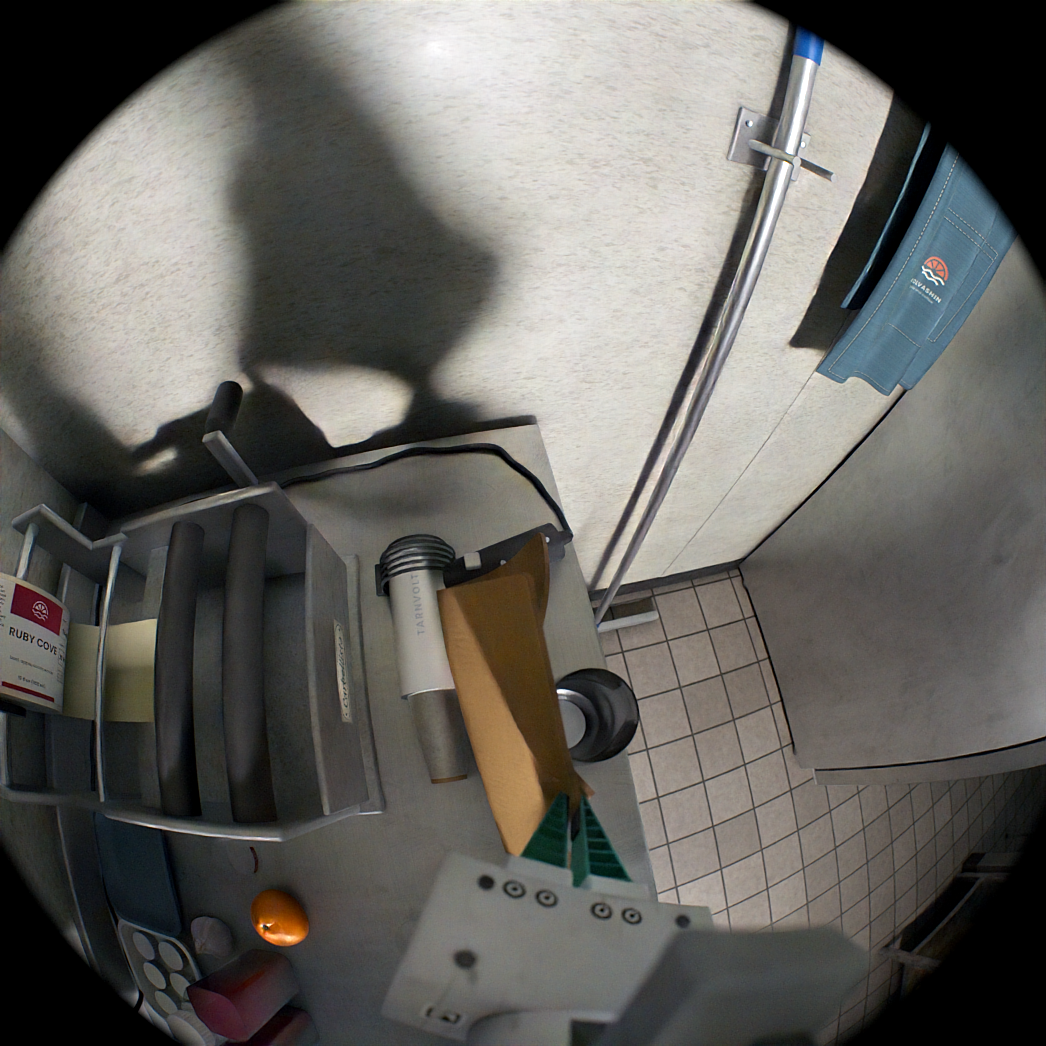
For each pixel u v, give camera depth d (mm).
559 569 436
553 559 403
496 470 488
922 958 467
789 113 168
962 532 496
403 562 359
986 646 438
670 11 111
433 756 307
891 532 693
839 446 753
